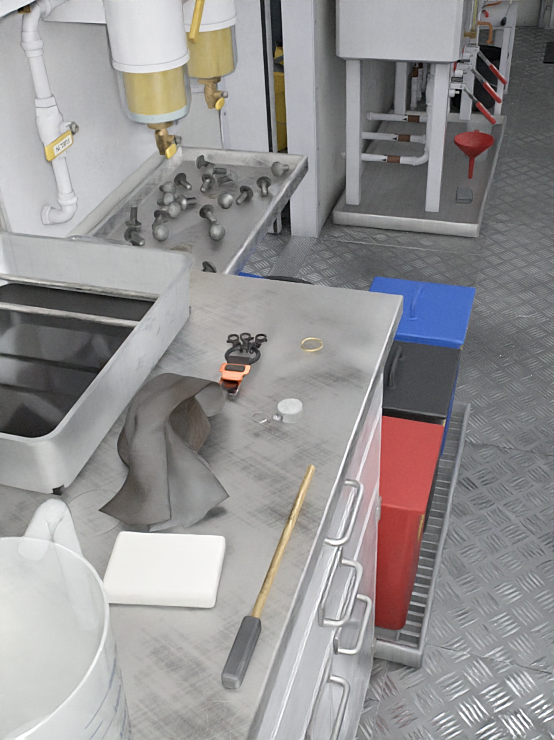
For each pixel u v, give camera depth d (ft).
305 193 10.108
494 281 9.378
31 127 4.220
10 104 4.029
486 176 11.538
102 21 4.086
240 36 9.130
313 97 9.349
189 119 6.180
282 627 2.276
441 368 5.769
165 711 2.094
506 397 7.715
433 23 8.933
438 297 6.512
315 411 3.013
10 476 2.714
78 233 4.885
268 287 3.732
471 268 9.634
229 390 3.102
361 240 10.322
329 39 9.661
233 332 3.454
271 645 2.232
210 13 4.592
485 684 5.386
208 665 2.193
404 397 5.533
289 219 10.889
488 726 5.158
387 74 13.383
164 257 3.468
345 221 10.627
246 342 3.303
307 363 3.252
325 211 10.696
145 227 5.205
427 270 9.650
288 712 2.853
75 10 4.095
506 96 14.188
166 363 3.301
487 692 5.340
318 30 9.163
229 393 3.087
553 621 5.741
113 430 2.985
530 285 9.270
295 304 3.605
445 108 9.577
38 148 4.304
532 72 15.116
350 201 10.659
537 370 8.020
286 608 2.326
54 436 2.542
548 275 9.422
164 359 3.323
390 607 5.435
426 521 6.182
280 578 2.411
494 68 10.985
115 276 3.599
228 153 5.891
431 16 8.897
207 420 2.847
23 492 2.753
